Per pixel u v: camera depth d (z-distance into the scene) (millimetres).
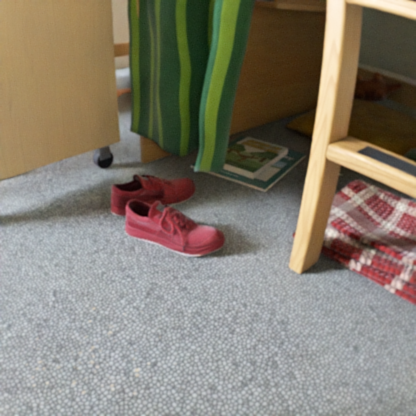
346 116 505
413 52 1148
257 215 793
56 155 875
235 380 470
